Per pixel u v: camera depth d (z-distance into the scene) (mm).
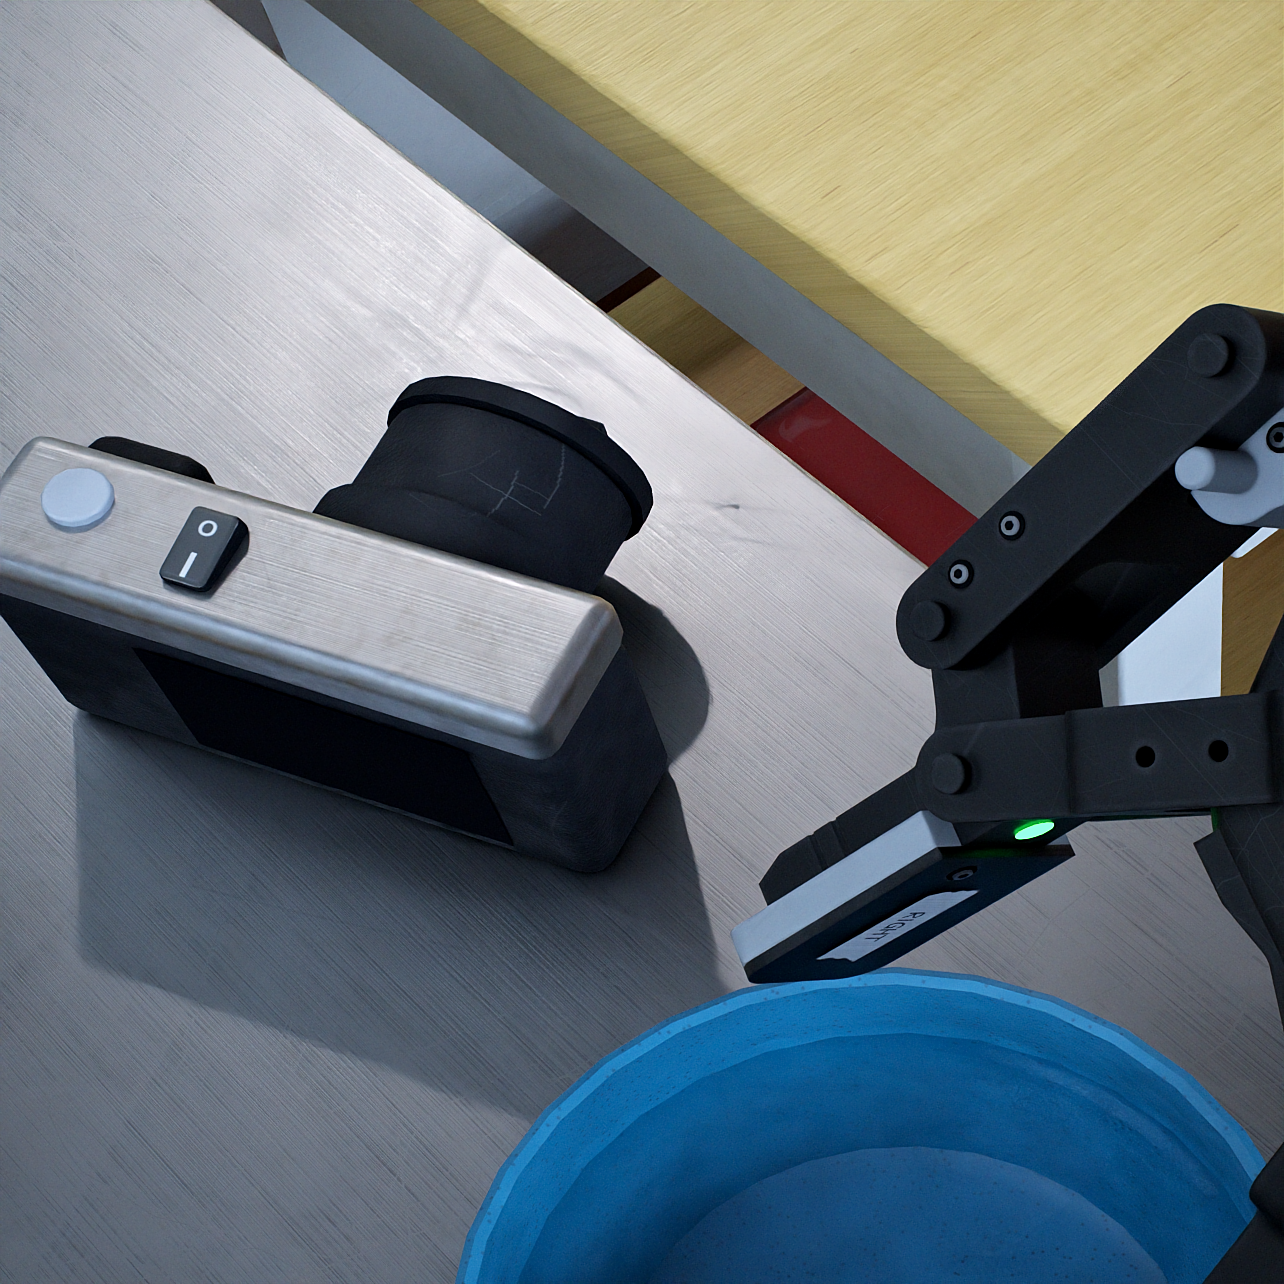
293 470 573
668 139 658
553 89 692
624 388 572
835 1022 447
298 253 602
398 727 485
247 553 487
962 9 664
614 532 517
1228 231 621
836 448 1174
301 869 527
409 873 523
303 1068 506
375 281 595
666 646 540
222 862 530
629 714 495
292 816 533
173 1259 491
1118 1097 439
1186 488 314
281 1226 492
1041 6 661
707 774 525
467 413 509
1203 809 316
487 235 598
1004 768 323
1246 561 1209
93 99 633
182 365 591
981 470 738
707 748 528
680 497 557
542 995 507
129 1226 495
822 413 1184
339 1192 493
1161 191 629
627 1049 432
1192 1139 430
